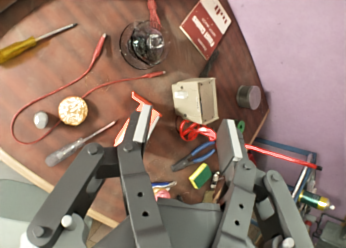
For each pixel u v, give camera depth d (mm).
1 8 245
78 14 366
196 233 75
